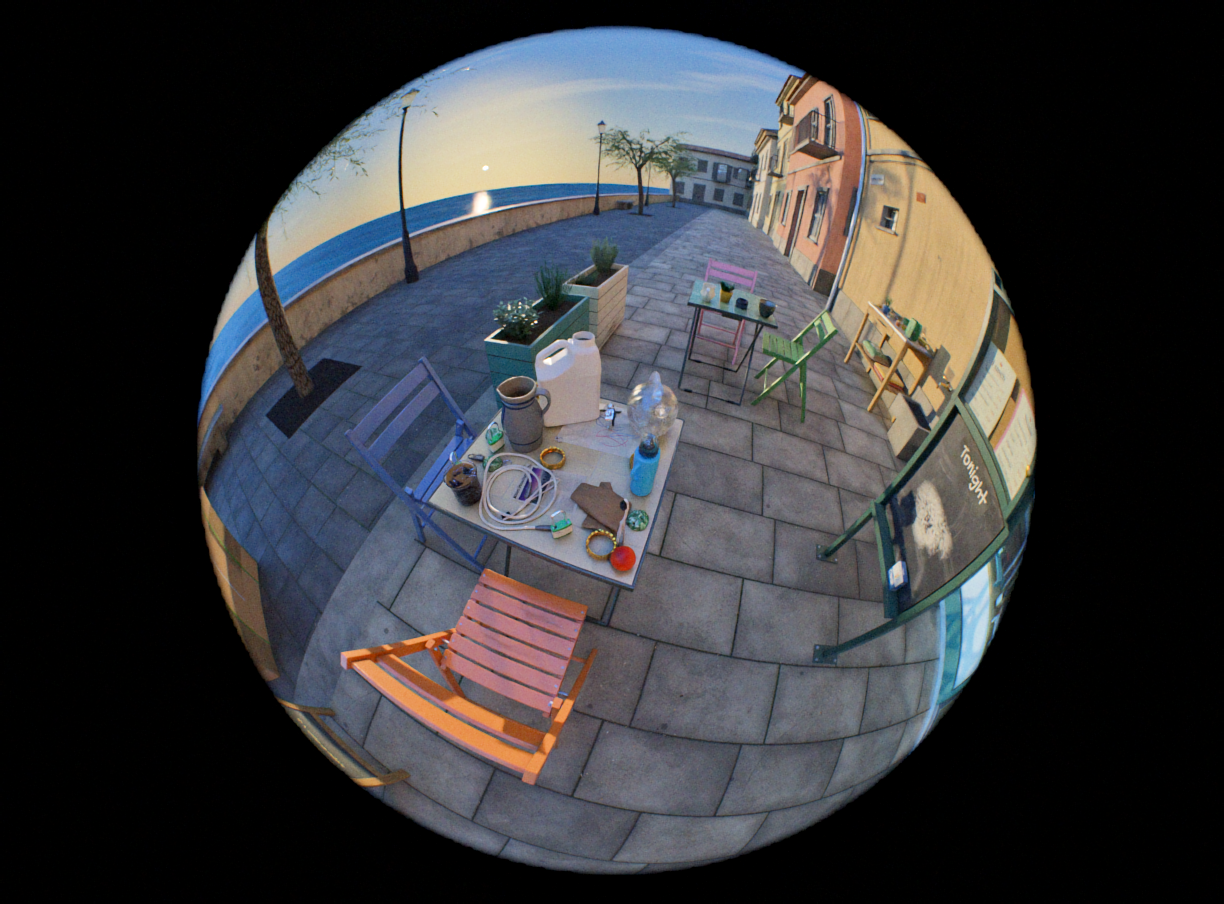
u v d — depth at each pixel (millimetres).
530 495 825
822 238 4973
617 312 2820
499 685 680
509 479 855
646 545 750
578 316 1978
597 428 1011
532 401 824
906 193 1593
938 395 1752
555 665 742
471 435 1322
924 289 1848
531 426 850
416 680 468
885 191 2101
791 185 7559
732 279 2494
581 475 882
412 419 1042
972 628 718
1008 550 1216
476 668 703
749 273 2424
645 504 831
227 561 575
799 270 6608
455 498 796
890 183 1875
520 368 1634
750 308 1923
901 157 1179
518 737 422
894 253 2336
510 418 825
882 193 2205
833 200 4120
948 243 1172
